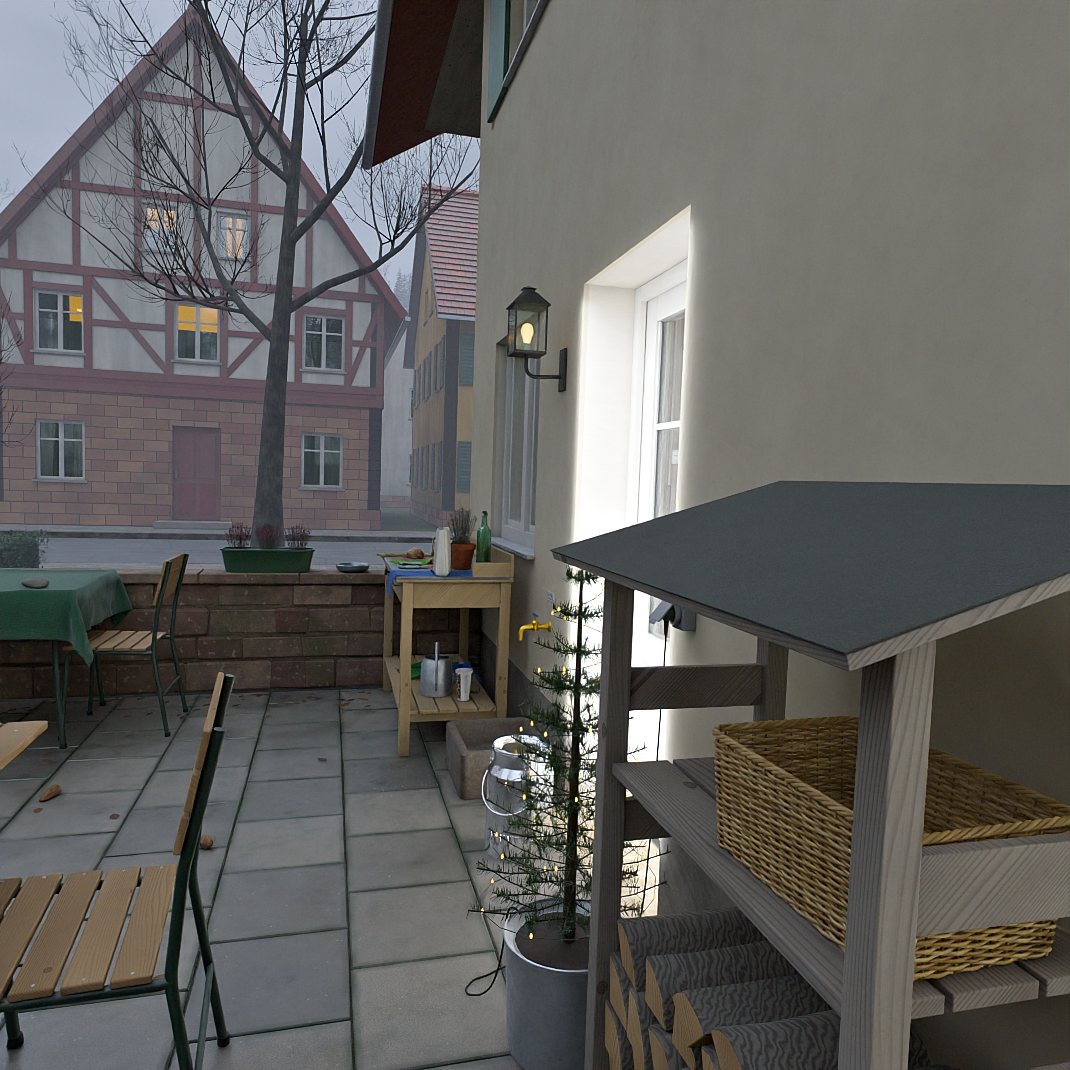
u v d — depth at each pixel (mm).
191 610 4635
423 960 2186
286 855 2746
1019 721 1136
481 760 3268
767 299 1811
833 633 681
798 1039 1077
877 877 727
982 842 782
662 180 2405
